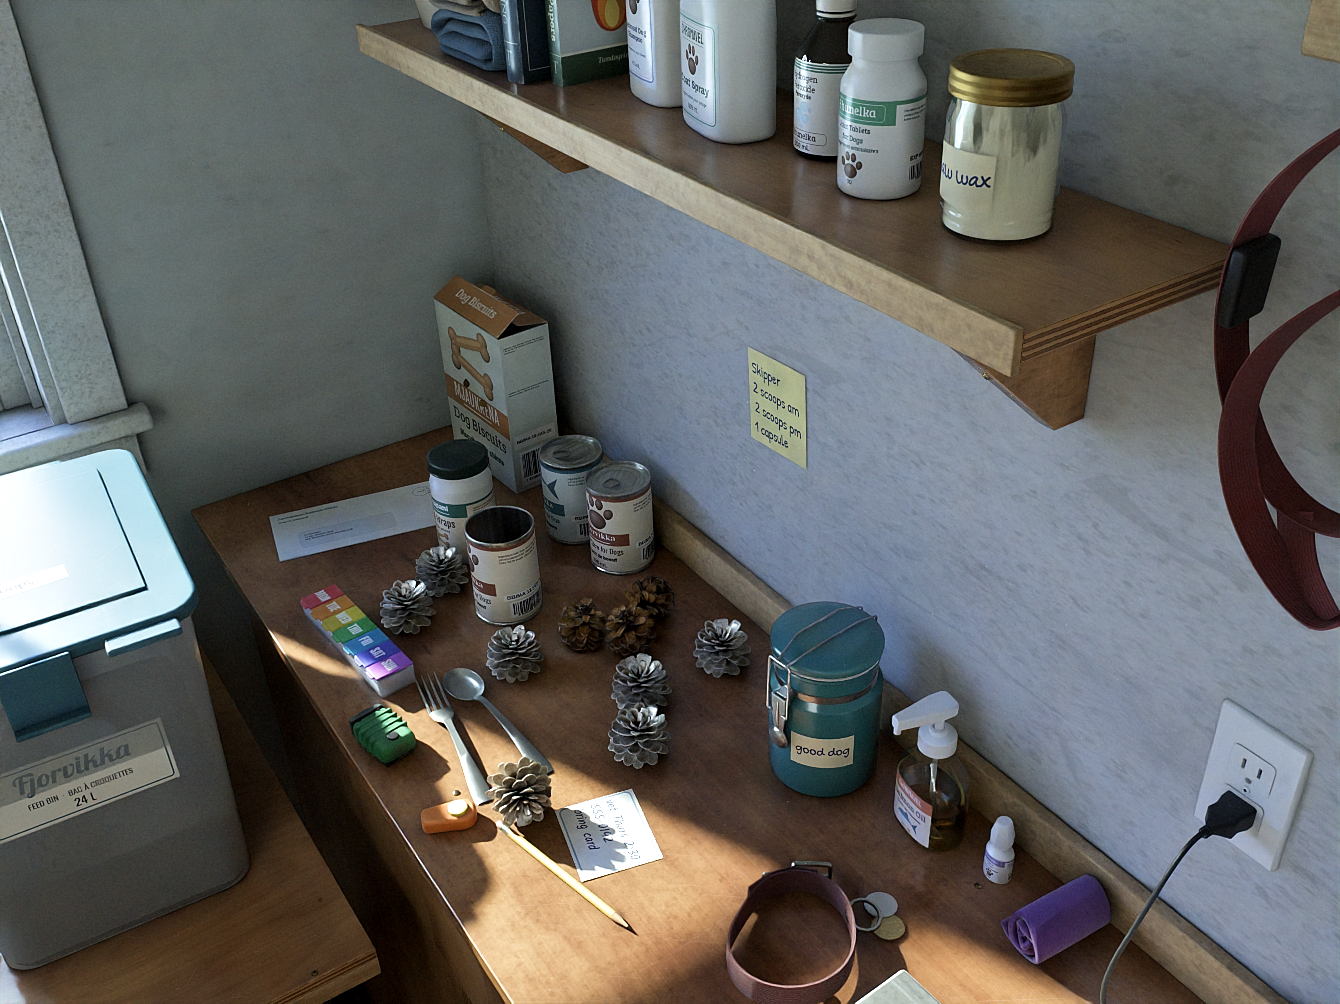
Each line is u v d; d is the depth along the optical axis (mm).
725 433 1368
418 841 1170
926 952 1052
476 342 1589
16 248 1387
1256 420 767
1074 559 987
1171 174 801
